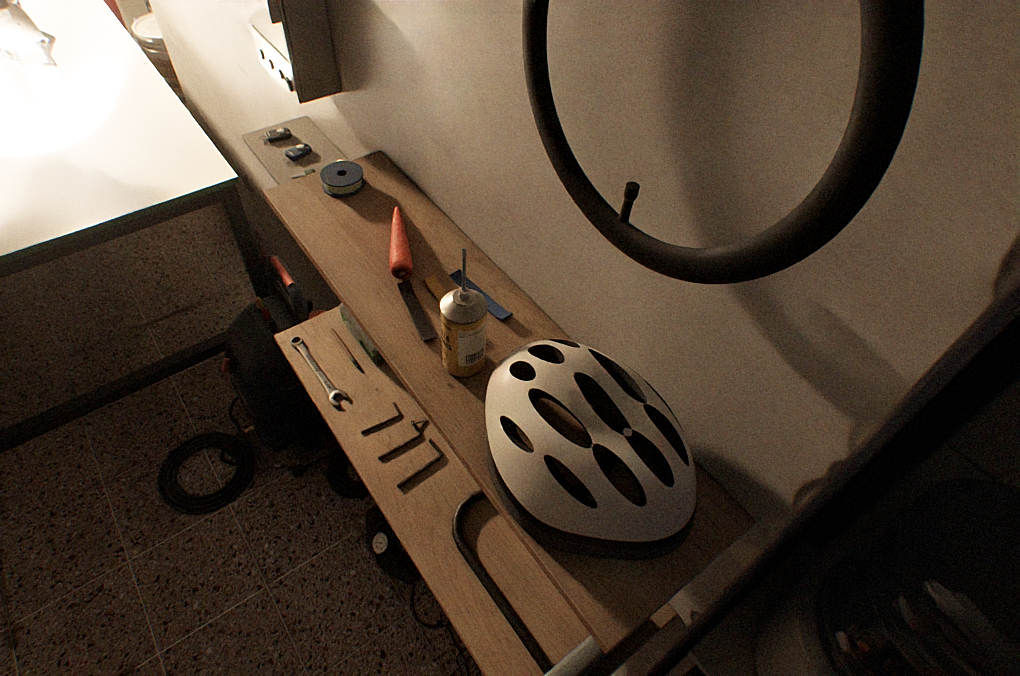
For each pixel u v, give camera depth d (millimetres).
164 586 1755
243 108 1870
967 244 380
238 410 2154
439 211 993
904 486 1004
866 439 504
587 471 571
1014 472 849
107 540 1835
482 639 876
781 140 454
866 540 1120
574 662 832
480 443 714
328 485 1981
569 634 885
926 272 407
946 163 371
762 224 499
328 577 1790
